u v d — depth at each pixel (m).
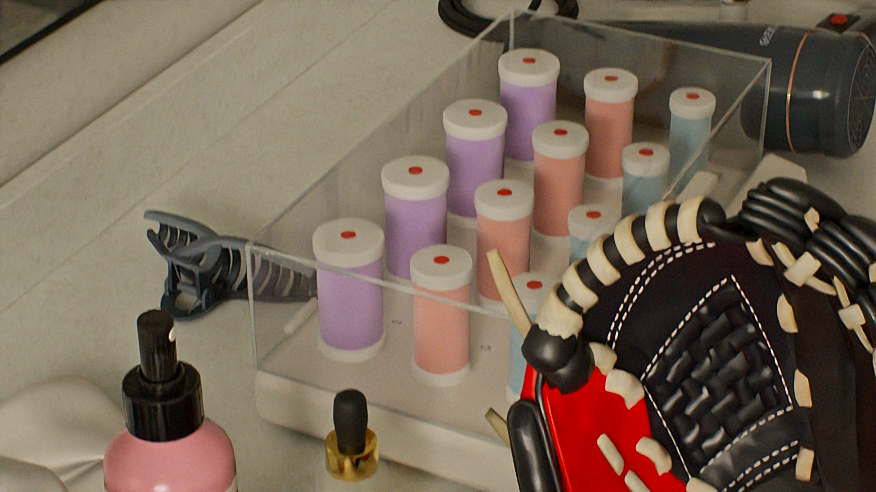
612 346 0.670
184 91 1.112
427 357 0.879
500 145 0.990
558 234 0.987
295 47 1.224
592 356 0.657
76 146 1.032
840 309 0.618
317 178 1.122
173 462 0.682
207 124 1.145
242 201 1.099
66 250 1.039
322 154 1.147
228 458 0.695
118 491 0.686
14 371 0.953
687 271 0.658
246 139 1.164
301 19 1.222
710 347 0.681
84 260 1.043
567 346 0.643
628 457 0.681
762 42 1.107
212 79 1.138
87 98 1.050
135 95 1.085
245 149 1.153
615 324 0.666
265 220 1.080
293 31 1.216
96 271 1.033
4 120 0.986
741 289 0.662
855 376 0.668
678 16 1.318
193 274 1.025
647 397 0.684
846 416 0.676
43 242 1.017
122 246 1.056
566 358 0.643
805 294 0.644
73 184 1.030
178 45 1.123
